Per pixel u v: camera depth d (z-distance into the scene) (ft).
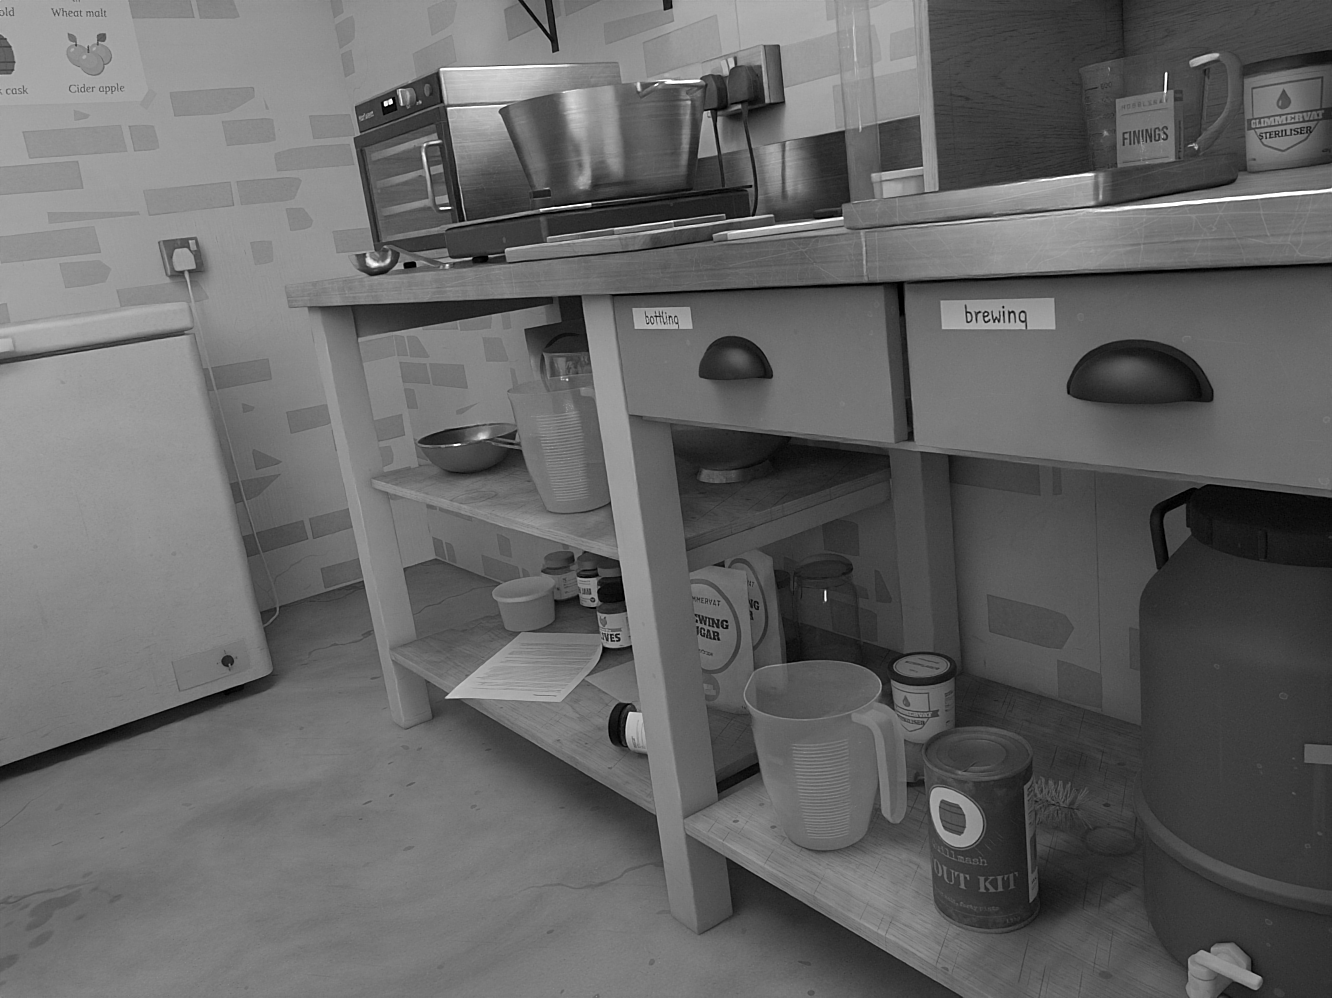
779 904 4.749
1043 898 3.690
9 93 8.167
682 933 4.642
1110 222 2.265
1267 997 3.027
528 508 5.379
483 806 5.902
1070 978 3.311
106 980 4.837
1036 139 3.760
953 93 3.479
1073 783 4.351
